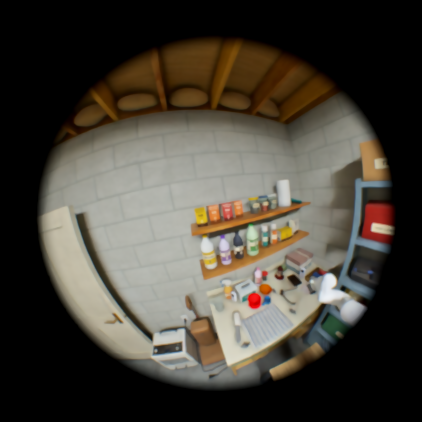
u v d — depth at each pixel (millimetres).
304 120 710
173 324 830
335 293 278
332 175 654
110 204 584
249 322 558
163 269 745
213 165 756
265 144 855
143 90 453
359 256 453
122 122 517
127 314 680
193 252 795
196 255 807
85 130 427
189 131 673
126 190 608
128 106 444
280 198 804
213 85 517
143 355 594
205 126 696
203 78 481
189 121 658
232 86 576
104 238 590
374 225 273
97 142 482
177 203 721
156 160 643
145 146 604
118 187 588
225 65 319
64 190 436
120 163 569
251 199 712
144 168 627
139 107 482
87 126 426
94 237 562
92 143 470
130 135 557
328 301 276
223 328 550
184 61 330
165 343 590
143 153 608
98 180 532
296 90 543
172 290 784
